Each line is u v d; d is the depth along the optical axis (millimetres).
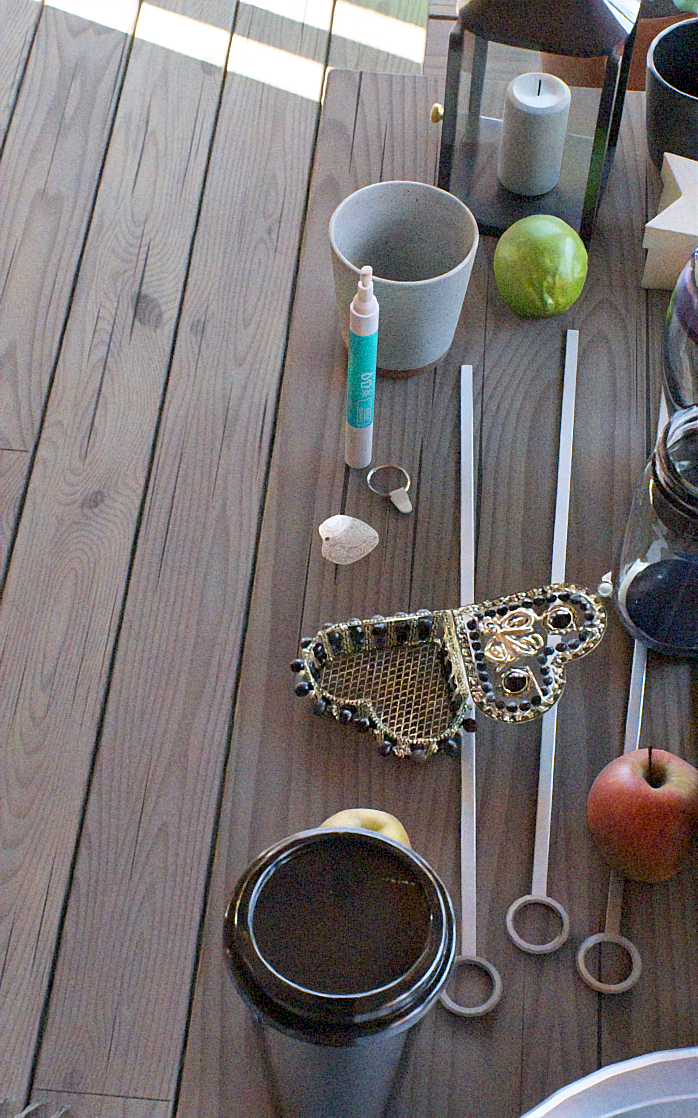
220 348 2202
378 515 1119
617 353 1200
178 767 1871
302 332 1204
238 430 2129
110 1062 1692
